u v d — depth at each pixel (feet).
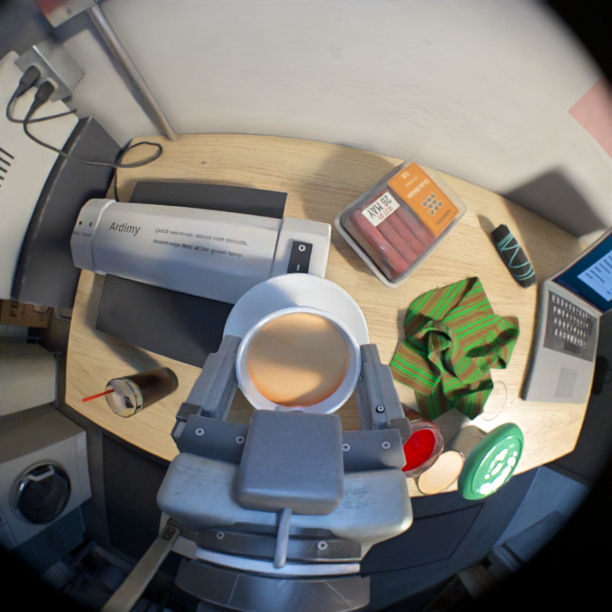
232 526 0.170
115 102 1.011
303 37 0.613
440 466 0.615
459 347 0.893
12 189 0.730
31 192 0.860
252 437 0.228
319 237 0.821
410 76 0.650
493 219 1.044
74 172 1.083
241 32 0.619
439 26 0.390
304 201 1.146
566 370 0.739
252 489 0.169
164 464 3.094
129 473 3.052
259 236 0.846
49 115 0.791
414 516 2.469
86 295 1.159
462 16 0.310
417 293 1.018
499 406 0.839
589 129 0.305
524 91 0.422
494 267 0.995
